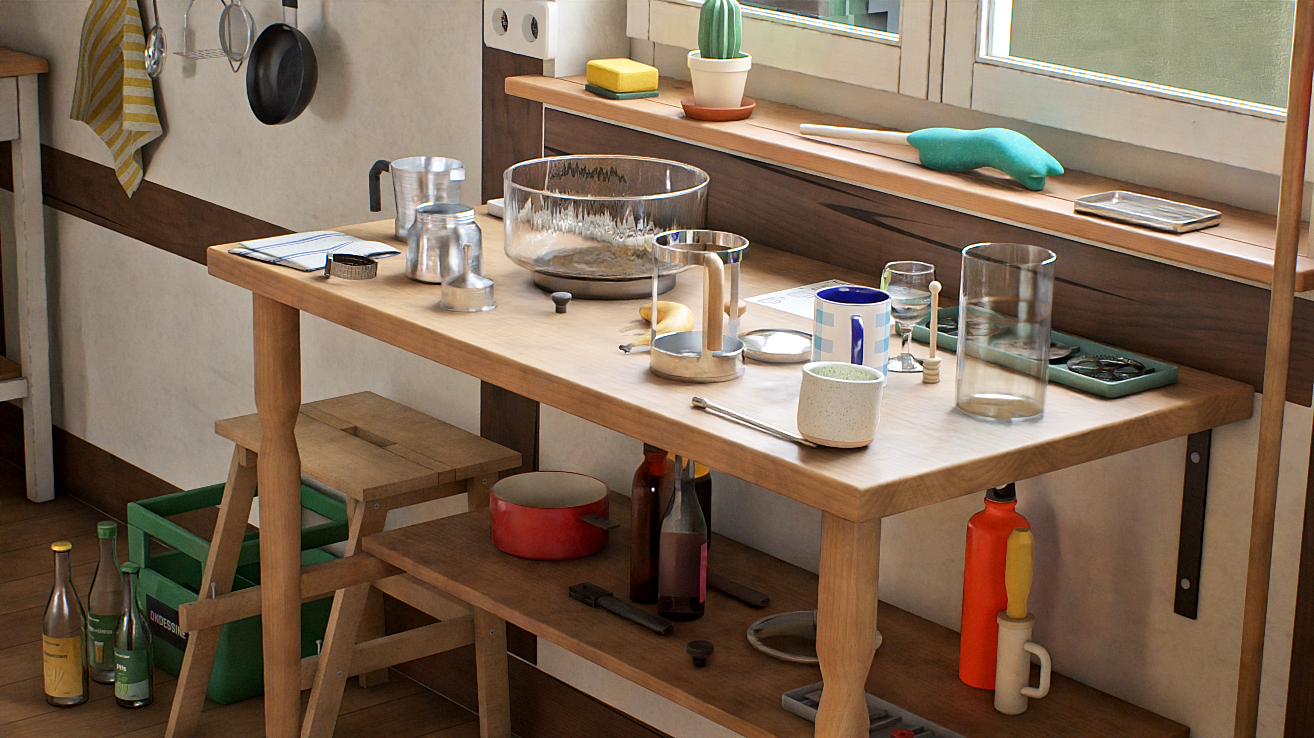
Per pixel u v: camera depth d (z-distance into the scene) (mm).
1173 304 3015
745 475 2699
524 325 3116
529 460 4014
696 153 3606
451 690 4278
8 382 5071
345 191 4285
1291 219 2734
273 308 3429
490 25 3885
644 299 3242
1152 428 2843
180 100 4639
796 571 3562
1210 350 2985
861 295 2933
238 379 4640
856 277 3371
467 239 3284
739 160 3541
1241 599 3010
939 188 3185
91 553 4897
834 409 2662
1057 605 3229
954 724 3089
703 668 3233
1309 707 2958
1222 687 3051
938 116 3440
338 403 4178
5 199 5217
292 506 3513
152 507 4397
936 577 3383
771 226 3513
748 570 3561
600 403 2864
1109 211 3010
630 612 3369
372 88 4179
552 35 3793
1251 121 3012
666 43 3768
